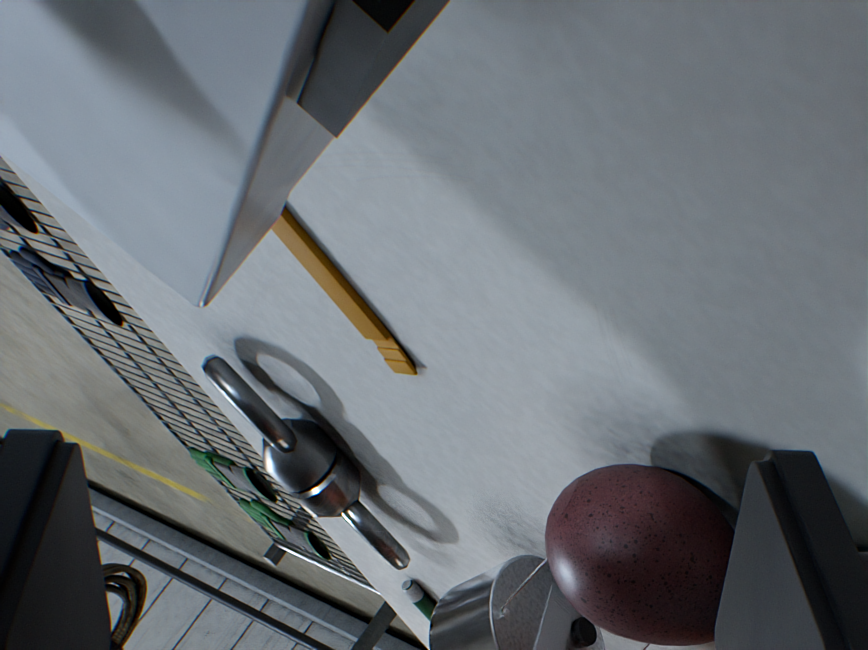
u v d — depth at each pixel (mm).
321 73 176
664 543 428
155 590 6291
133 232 249
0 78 223
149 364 4257
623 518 428
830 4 247
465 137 356
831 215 298
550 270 390
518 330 435
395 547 671
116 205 243
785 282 329
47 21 195
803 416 378
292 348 573
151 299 627
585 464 497
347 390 578
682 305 365
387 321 490
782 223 310
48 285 2340
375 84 185
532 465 529
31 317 4611
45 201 595
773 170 296
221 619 6049
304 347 563
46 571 133
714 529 438
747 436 407
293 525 2890
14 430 143
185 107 193
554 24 297
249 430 722
